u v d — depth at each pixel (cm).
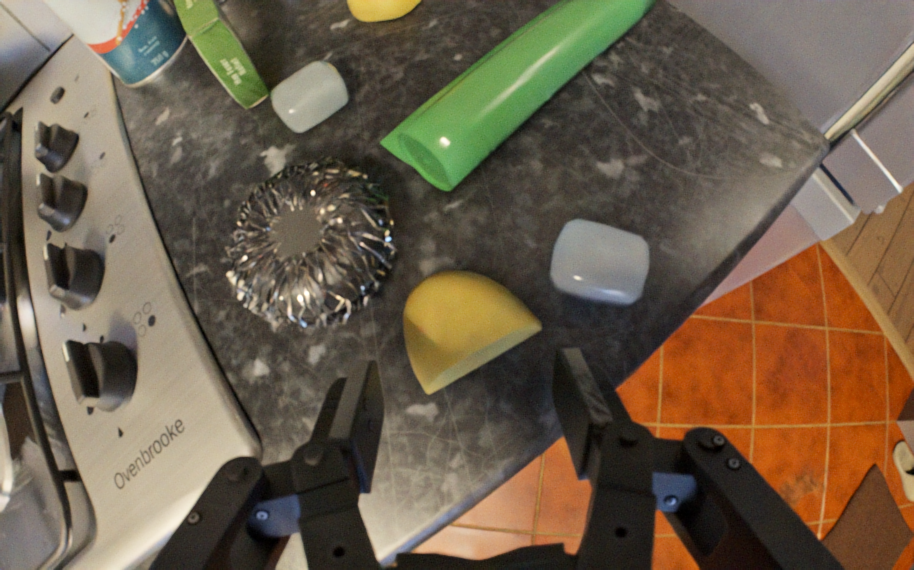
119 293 17.7
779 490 90.3
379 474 15.5
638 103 19.0
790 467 91.6
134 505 14.8
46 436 15.5
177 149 20.7
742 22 19.5
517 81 16.0
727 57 19.6
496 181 18.3
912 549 76.3
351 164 19.2
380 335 16.9
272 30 22.7
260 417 16.4
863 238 106.1
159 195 20.0
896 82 13.5
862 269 103.5
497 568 6.3
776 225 28.4
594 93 19.3
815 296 103.2
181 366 16.4
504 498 97.4
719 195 17.4
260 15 23.4
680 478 8.2
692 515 8.6
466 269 17.4
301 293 14.5
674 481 8.3
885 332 97.3
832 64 16.1
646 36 20.3
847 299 101.7
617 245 17.1
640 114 18.8
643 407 100.4
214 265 18.4
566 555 6.5
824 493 88.1
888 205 108.2
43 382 17.3
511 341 15.3
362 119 19.8
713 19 21.1
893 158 15.8
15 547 14.6
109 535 14.5
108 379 14.8
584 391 10.7
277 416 16.3
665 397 100.5
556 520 94.9
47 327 17.7
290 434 16.1
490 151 17.1
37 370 17.5
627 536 6.0
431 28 21.3
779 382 98.1
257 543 8.4
